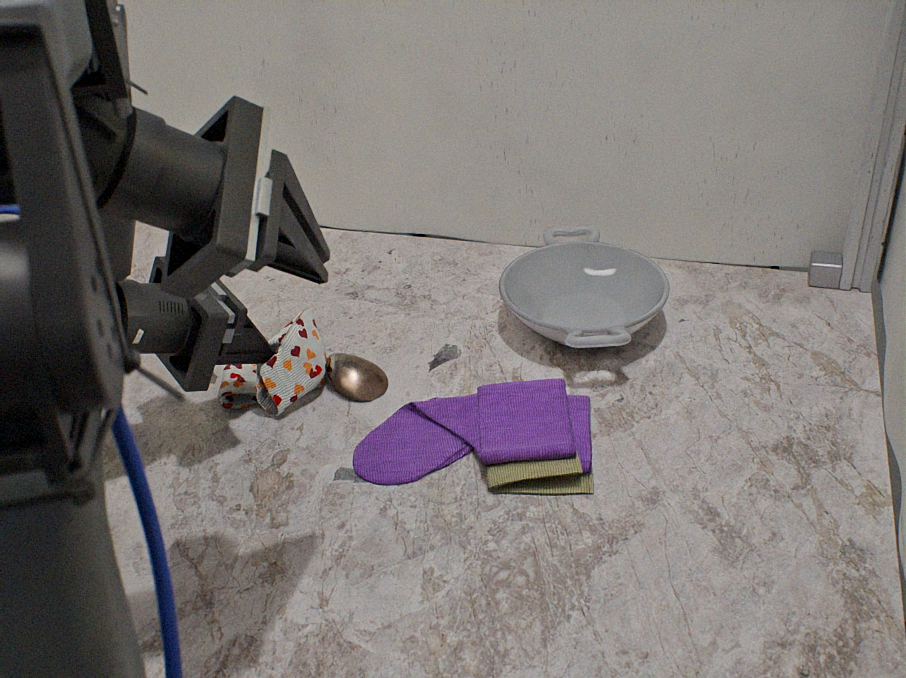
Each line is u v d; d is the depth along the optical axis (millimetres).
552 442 883
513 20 1048
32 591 351
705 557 799
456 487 873
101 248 351
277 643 750
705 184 1094
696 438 910
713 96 1042
